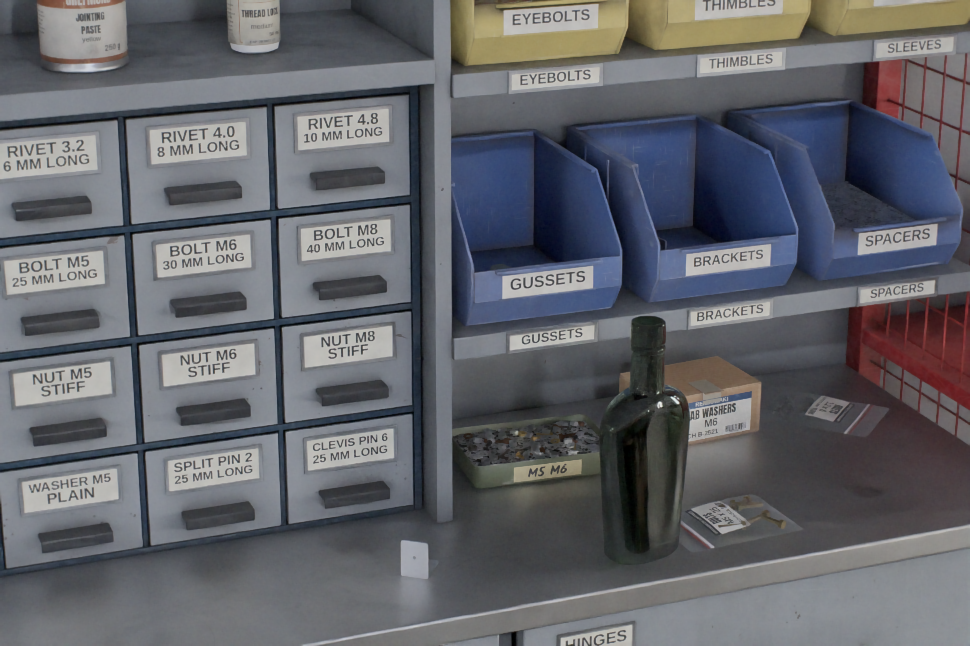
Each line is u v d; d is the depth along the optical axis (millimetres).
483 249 2132
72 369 1813
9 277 1766
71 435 1811
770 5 1914
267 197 1828
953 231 2072
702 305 1985
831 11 1968
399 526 1953
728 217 2134
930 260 2092
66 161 1752
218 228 1821
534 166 2122
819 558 1905
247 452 1899
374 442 1944
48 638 1746
